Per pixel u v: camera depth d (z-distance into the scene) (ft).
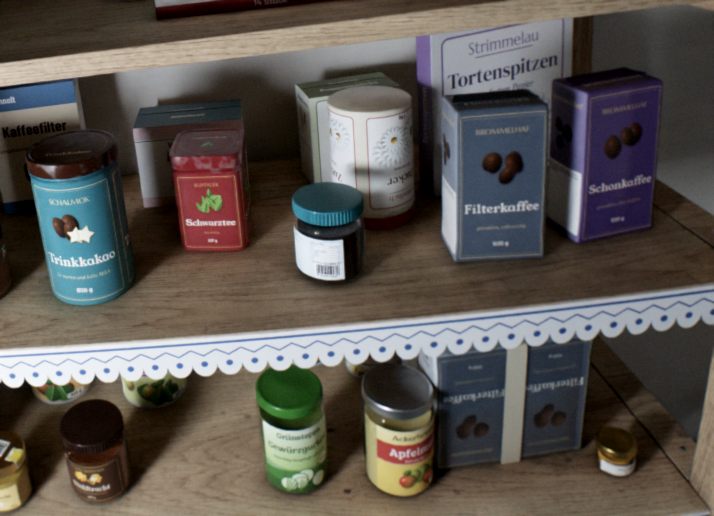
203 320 2.240
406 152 2.554
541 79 2.759
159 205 3.086
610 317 2.023
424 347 2.103
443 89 2.674
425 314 2.087
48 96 3.080
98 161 2.308
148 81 3.378
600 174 2.224
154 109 3.210
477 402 2.489
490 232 2.259
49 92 3.075
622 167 2.221
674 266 2.080
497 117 2.154
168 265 2.600
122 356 2.204
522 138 2.154
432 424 2.457
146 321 2.281
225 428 3.001
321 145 2.944
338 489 2.598
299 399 2.532
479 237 2.272
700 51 3.100
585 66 3.009
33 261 2.778
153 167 3.038
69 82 3.059
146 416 3.145
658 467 2.404
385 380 2.552
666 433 2.540
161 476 2.796
